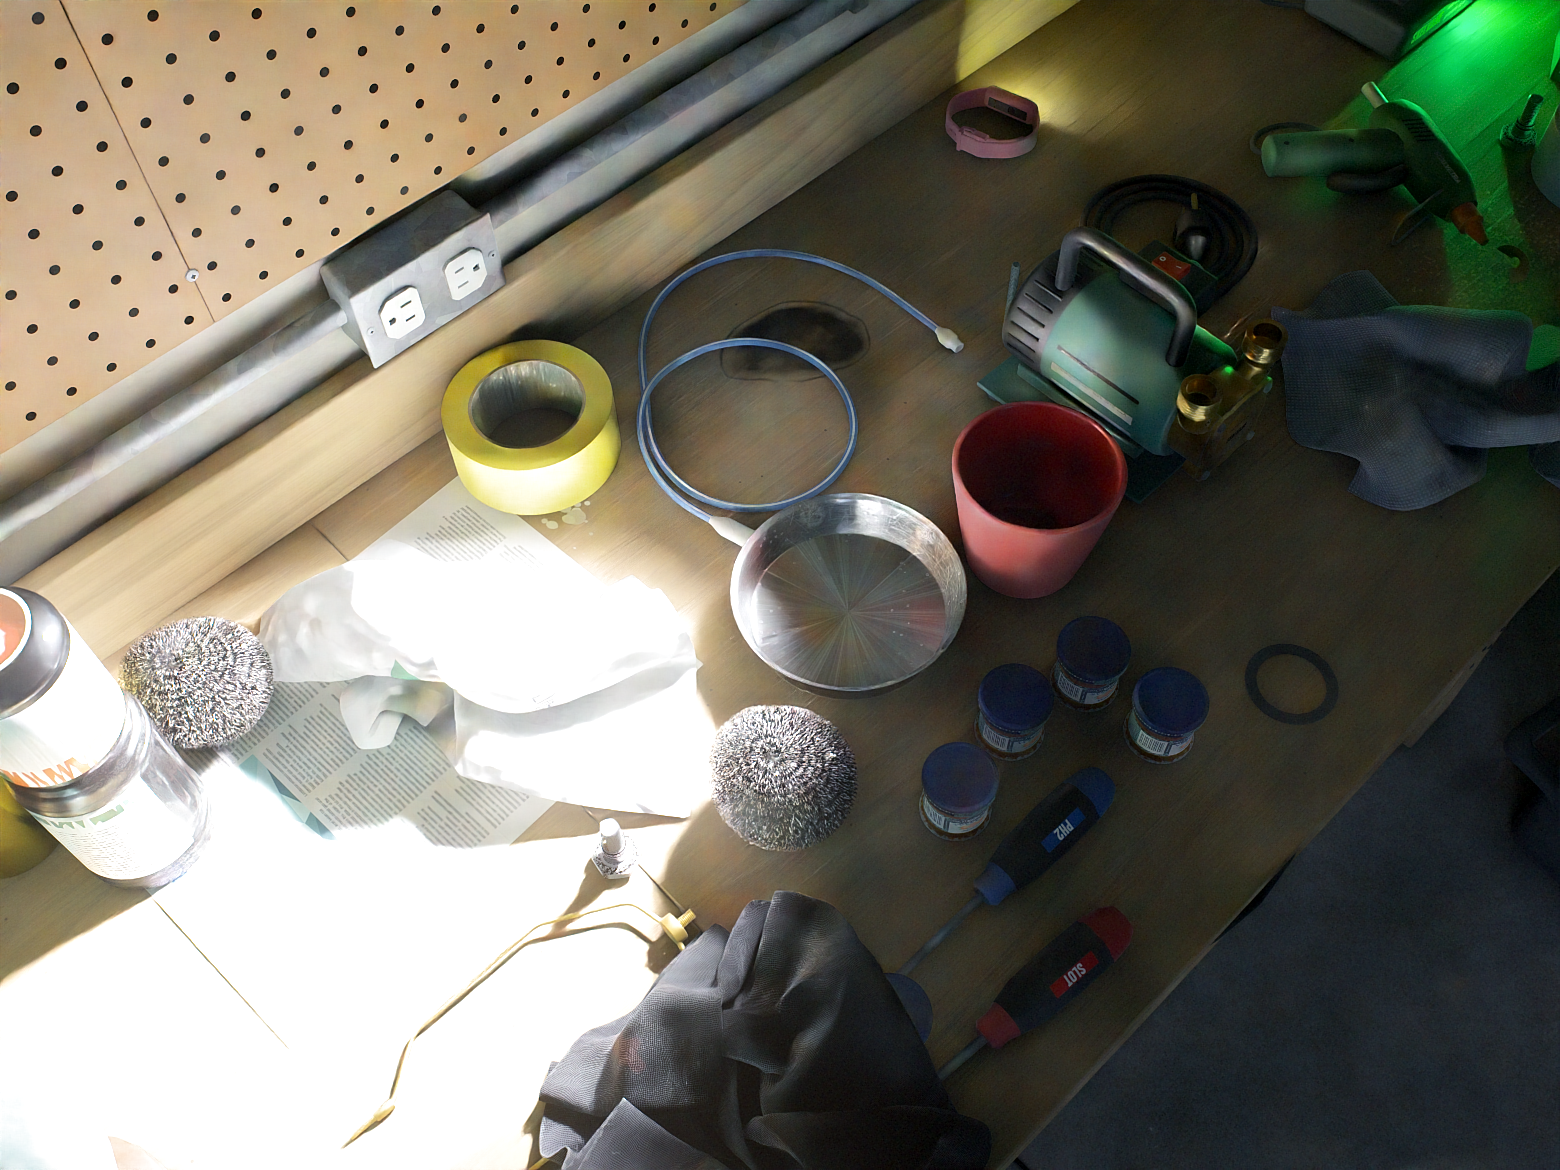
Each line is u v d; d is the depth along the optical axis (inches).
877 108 48.03
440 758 36.97
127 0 28.19
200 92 30.51
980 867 35.08
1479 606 38.65
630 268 44.19
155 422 35.37
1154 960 33.74
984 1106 32.08
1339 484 40.90
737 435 42.36
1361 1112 66.26
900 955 33.97
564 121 39.87
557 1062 32.69
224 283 33.95
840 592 38.82
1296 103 49.55
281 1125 32.21
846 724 37.24
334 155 33.92
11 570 35.98
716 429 42.50
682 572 39.85
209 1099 32.55
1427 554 39.57
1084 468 38.45
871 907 34.61
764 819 33.69
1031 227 46.62
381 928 34.59
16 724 28.77
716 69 41.84
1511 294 44.62
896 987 31.58
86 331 32.11
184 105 30.44
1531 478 40.86
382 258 36.89
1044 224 46.68
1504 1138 65.45
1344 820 73.96
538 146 39.77
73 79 28.40
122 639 38.75
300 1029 33.33
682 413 42.85
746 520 40.73
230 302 34.41
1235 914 34.36
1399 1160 65.09
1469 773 75.17
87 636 37.79
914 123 49.42
